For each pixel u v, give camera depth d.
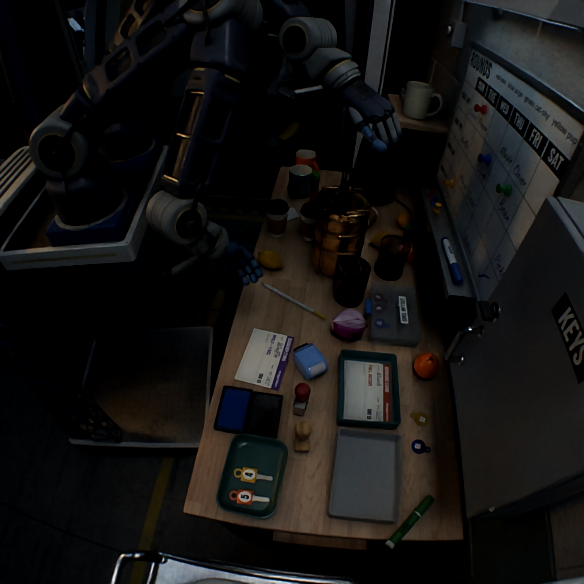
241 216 2.588
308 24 0.435
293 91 0.493
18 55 0.494
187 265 0.566
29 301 1.973
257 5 0.421
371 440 0.651
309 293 0.909
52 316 1.905
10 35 0.460
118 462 1.387
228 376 0.743
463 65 0.772
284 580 0.605
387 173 1.046
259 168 3.092
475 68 0.667
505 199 0.551
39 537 1.112
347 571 1.143
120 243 0.640
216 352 1.734
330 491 0.572
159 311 1.968
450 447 0.644
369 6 0.958
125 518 1.229
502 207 0.562
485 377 0.455
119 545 1.152
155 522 1.233
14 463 1.309
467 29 0.726
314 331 0.830
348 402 0.700
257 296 0.896
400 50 1.624
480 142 0.657
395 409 0.689
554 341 0.312
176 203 0.466
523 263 0.389
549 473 0.278
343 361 0.771
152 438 1.304
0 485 1.226
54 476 1.303
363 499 0.575
